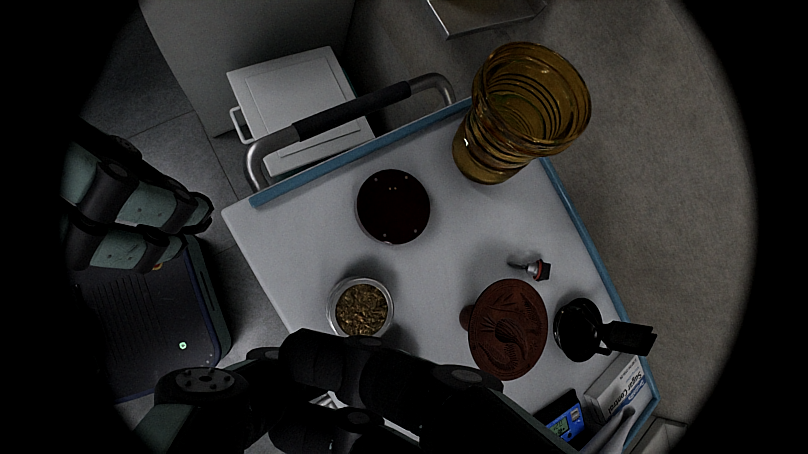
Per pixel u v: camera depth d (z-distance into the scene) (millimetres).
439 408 82
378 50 949
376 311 323
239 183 1222
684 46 329
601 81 452
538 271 418
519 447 55
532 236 463
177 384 75
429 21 703
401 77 916
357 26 983
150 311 835
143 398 970
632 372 458
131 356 792
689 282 465
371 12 878
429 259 402
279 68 829
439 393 86
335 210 371
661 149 421
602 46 423
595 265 495
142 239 153
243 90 791
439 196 422
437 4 401
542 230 472
